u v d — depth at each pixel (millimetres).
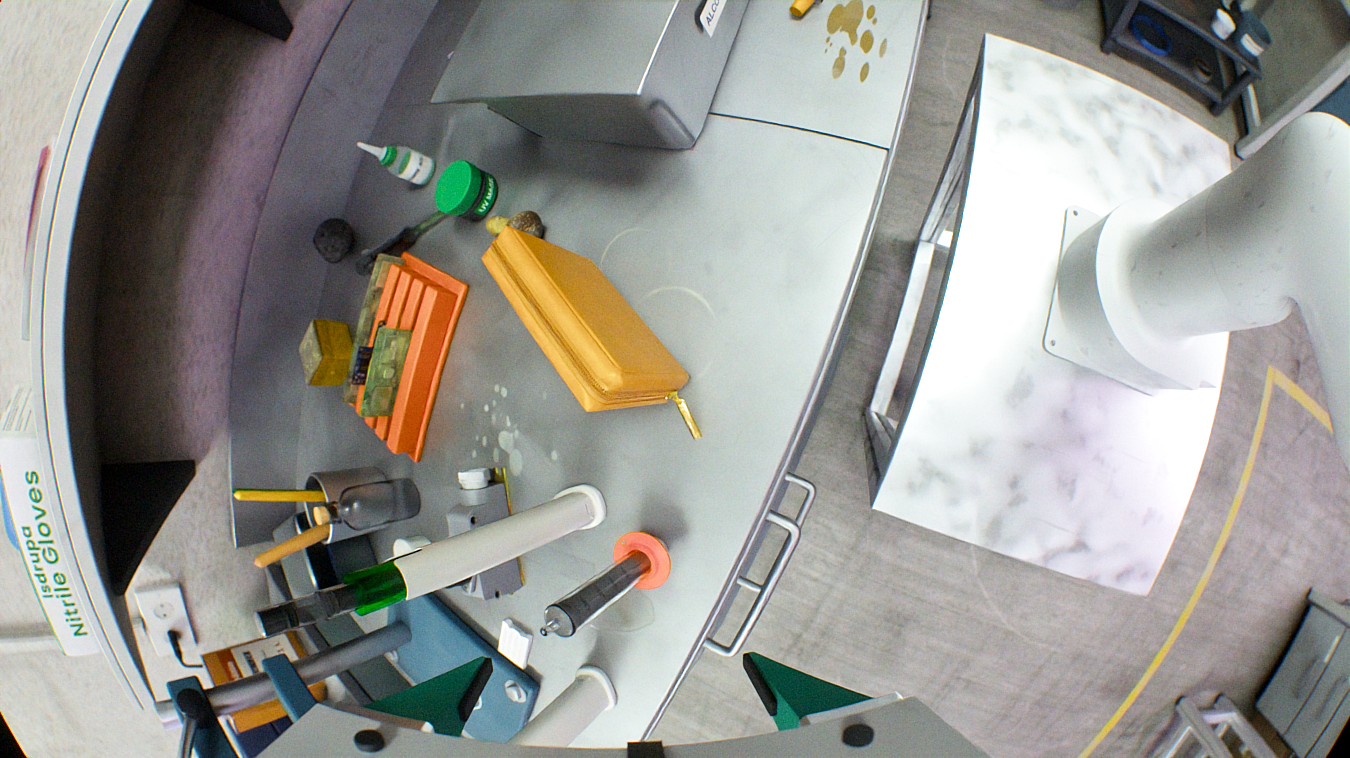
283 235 394
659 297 276
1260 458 492
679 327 270
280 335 430
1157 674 562
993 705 791
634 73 178
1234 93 407
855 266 235
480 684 105
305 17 310
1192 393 214
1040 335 282
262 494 254
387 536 388
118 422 246
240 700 169
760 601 332
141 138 198
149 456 292
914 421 321
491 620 326
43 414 77
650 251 280
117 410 244
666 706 295
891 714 64
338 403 433
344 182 443
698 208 269
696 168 271
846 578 998
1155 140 224
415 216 384
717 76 257
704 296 265
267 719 289
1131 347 196
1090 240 221
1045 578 791
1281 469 434
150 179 228
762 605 332
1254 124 392
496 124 346
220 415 391
